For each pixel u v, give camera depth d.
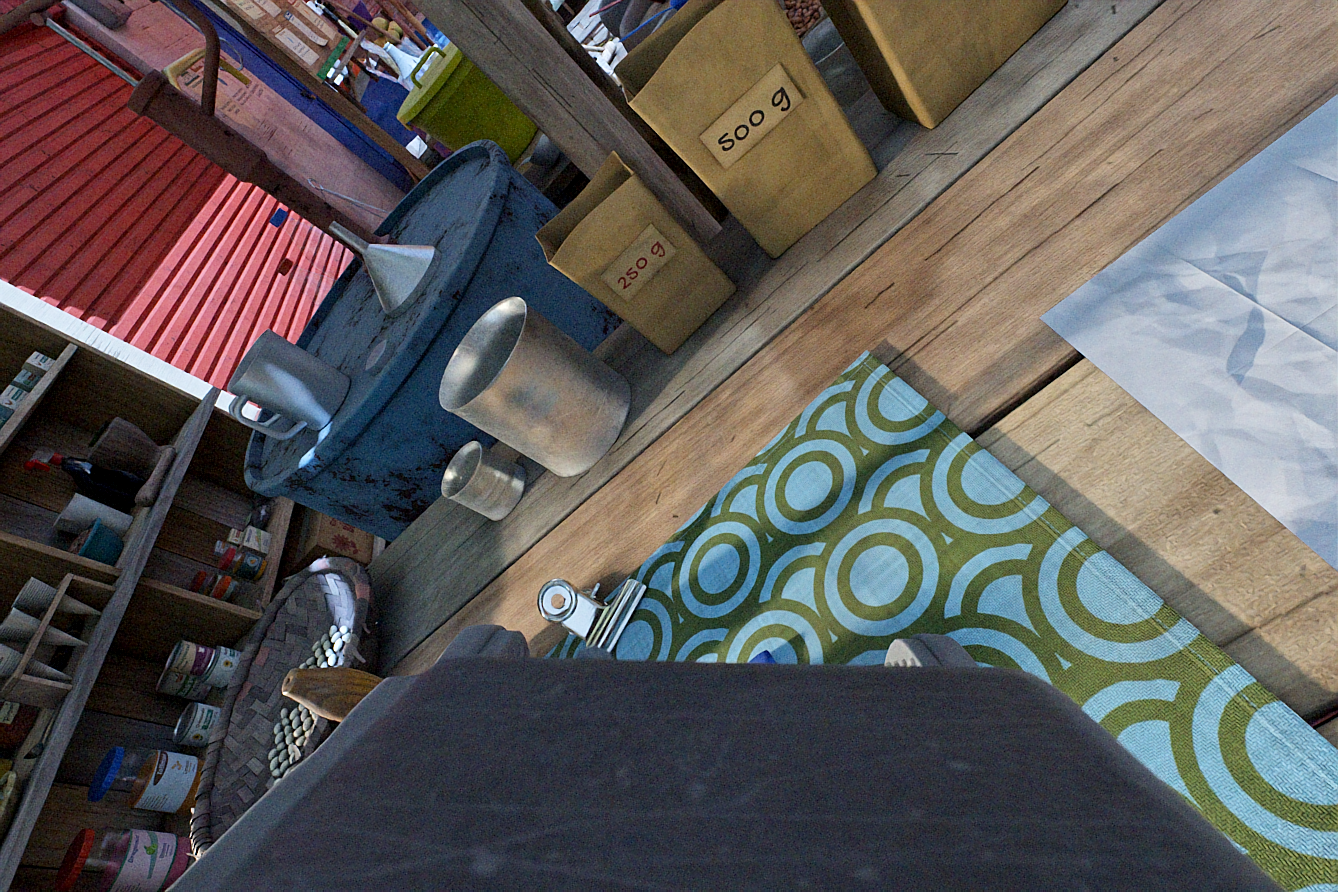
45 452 1.950
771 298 0.491
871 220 0.460
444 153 3.517
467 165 0.988
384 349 0.759
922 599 0.305
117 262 2.801
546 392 0.489
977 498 0.311
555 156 1.219
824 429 0.393
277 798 0.069
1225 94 0.330
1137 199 0.335
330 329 1.061
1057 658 0.258
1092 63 0.403
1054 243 0.355
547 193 1.220
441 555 0.629
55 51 3.394
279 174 0.938
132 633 1.728
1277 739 0.207
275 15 3.148
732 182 0.461
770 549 0.376
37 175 2.775
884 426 0.366
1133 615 0.249
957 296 0.380
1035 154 0.393
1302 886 0.188
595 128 0.544
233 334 3.080
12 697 1.321
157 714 1.740
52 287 2.484
